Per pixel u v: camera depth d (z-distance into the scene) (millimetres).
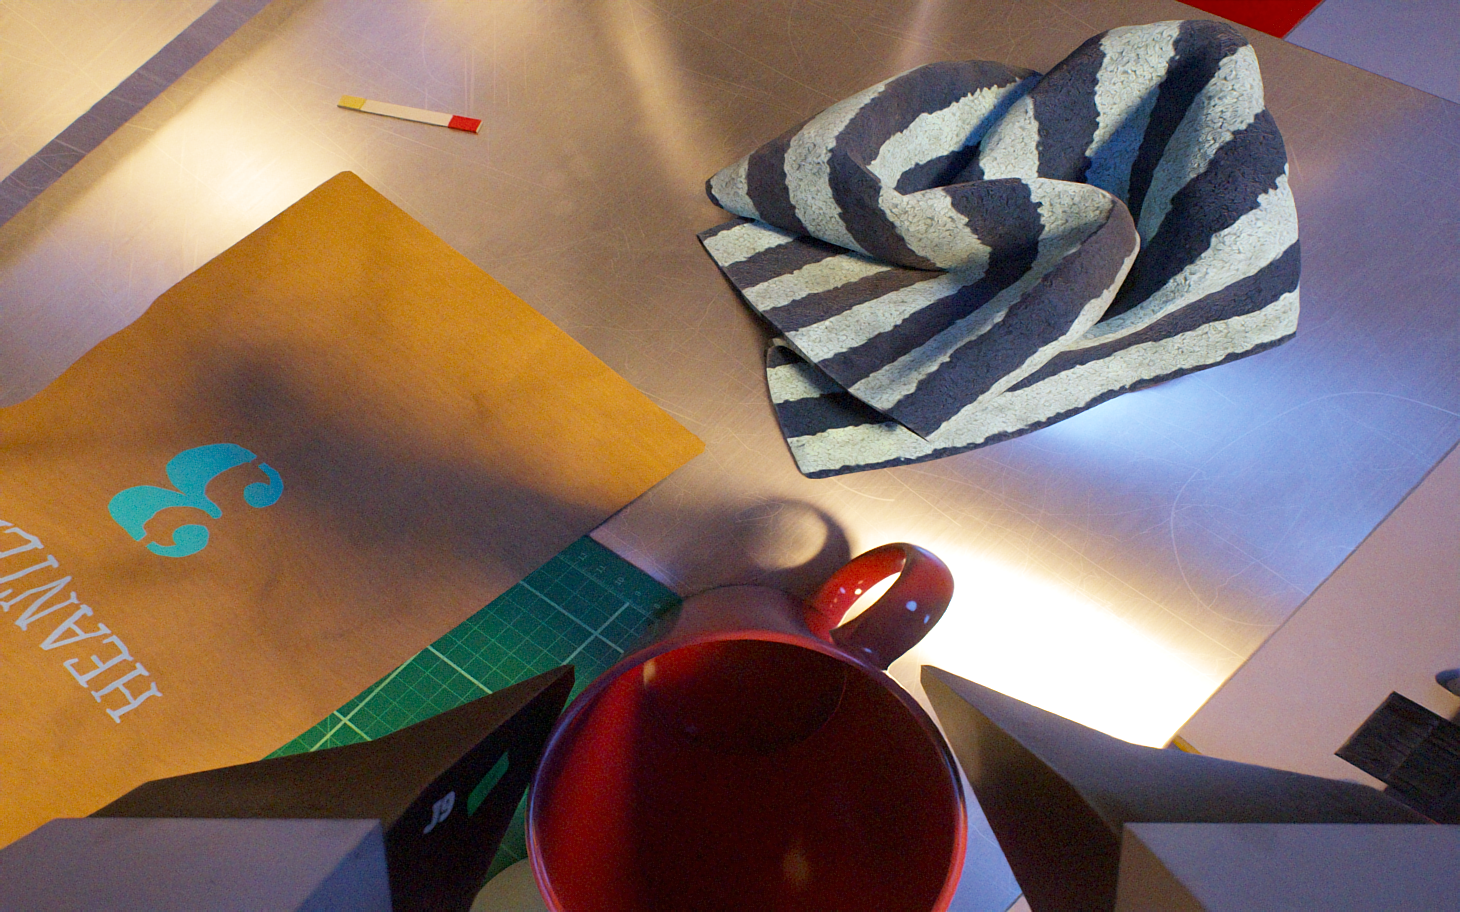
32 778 186
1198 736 949
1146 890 50
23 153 237
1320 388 186
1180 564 180
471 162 233
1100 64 161
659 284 215
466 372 213
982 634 182
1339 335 188
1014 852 75
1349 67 204
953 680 103
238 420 216
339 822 54
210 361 222
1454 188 193
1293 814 57
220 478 214
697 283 214
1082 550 184
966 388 150
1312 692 945
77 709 187
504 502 196
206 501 213
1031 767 70
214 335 221
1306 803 58
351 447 209
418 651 194
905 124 180
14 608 192
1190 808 58
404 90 243
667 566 196
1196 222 145
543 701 98
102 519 208
